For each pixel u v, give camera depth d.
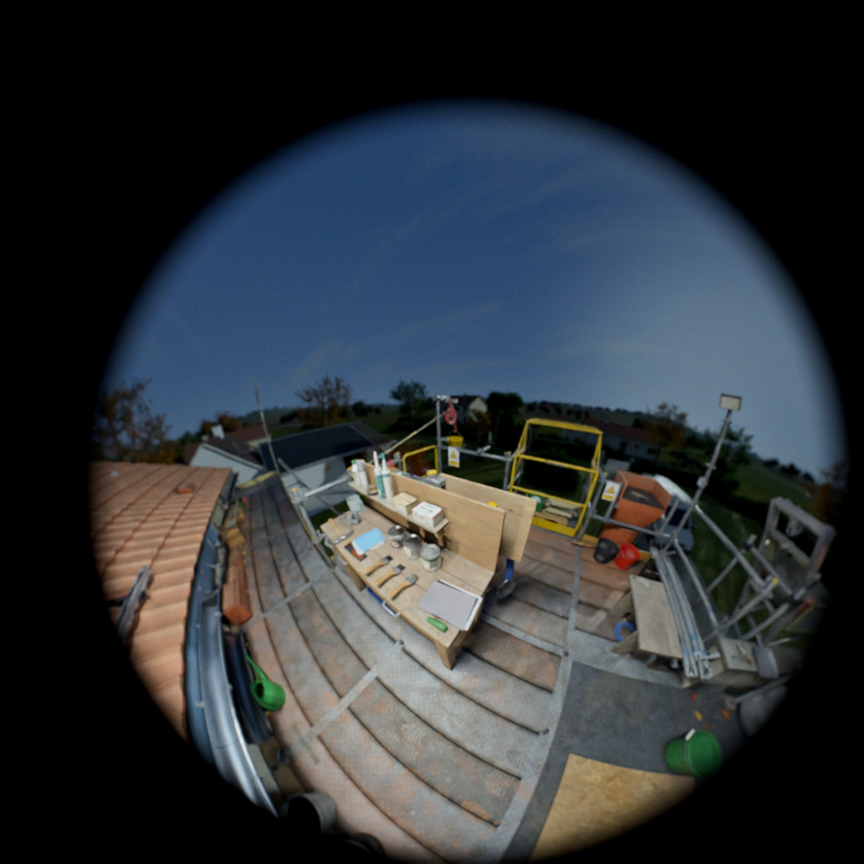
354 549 0.994
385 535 1.143
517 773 0.347
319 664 0.817
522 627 1.269
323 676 0.749
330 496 10.586
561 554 2.028
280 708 0.430
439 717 0.668
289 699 0.511
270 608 1.066
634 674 0.722
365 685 0.782
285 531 2.113
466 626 0.641
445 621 0.662
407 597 0.755
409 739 0.522
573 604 1.413
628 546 1.775
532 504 0.787
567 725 0.557
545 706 0.699
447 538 1.013
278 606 1.116
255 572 1.347
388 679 0.855
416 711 0.688
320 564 1.706
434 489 0.910
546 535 2.363
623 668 0.794
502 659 1.038
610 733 0.429
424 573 0.892
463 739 0.549
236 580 1.084
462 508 0.852
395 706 0.697
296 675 0.678
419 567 0.926
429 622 0.642
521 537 0.888
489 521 0.791
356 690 0.734
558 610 1.379
